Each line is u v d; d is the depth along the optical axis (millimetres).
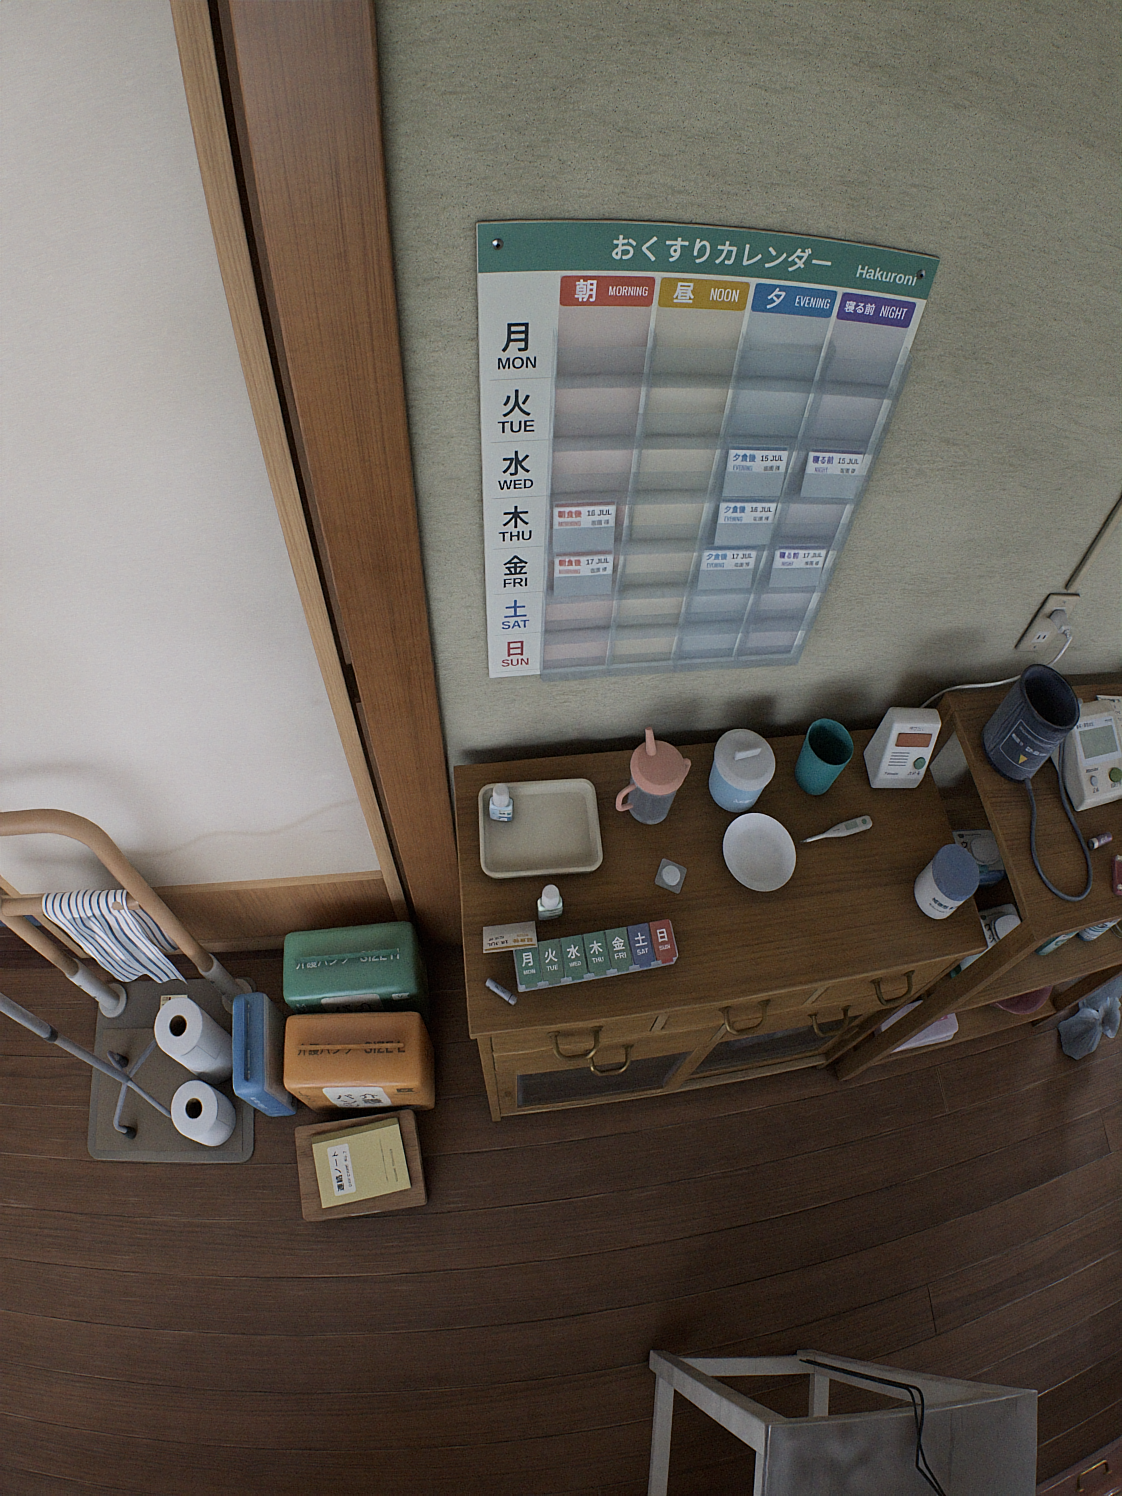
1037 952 1361
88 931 1322
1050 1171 1591
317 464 762
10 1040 1639
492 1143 1631
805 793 1213
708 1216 1564
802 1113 1681
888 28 468
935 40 472
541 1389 1371
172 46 431
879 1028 1638
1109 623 1169
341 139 509
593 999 1039
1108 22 427
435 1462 1281
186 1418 1269
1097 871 1062
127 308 602
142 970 1481
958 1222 1543
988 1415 671
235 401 709
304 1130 1513
